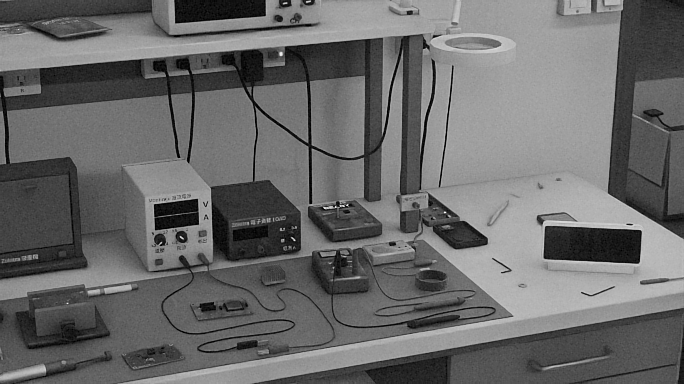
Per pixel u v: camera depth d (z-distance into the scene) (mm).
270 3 2587
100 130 2825
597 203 2987
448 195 3033
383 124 3057
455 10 2445
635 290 2551
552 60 3162
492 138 3171
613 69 3230
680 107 5692
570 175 3161
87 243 2763
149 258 2601
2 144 2760
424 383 2607
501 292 2541
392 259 2661
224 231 2667
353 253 2520
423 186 3146
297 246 2707
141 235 2625
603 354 2608
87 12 2719
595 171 3306
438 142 3123
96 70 2768
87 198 2862
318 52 2931
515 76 3140
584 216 2912
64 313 2332
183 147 2903
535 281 2589
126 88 2803
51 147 2799
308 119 2951
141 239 2630
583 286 2567
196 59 2802
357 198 3014
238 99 2913
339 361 2322
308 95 2932
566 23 3143
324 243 2766
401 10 2729
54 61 2428
